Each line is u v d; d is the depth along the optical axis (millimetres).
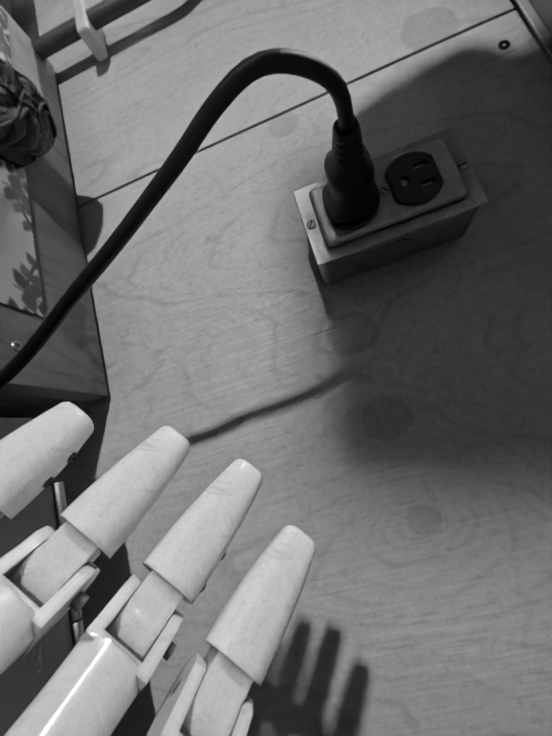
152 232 312
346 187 186
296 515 246
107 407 293
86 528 73
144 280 305
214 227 299
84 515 74
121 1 328
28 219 263
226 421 268
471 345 239
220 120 316
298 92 303
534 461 220
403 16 293
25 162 279
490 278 244
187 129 132
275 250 283
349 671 223
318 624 232
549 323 231
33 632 61
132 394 290
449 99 272
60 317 175
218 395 273
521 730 199
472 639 212
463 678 210
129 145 335
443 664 213
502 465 224
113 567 269
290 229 283
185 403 278
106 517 75
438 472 231
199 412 274
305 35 311
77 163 346
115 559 270
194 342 285
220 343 280
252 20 327
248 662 70
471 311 243
